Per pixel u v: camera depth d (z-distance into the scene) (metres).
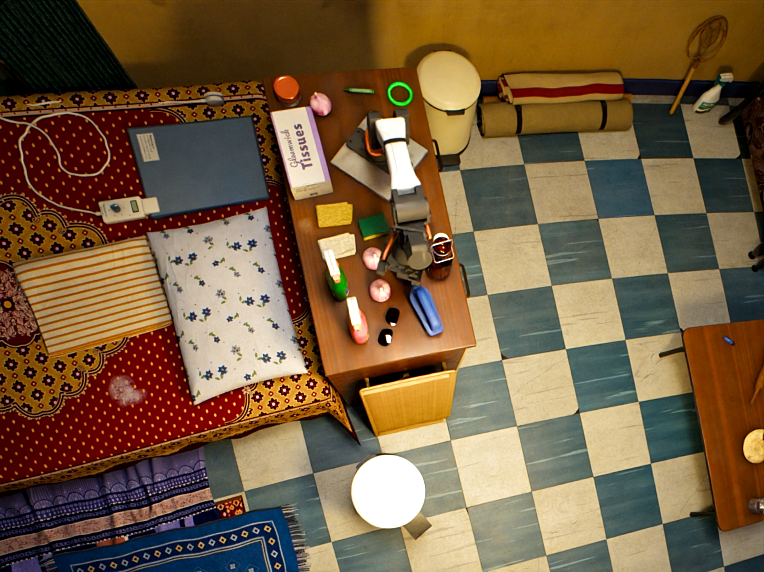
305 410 1.857
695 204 2.519
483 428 2.380
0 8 1.172
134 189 1.530
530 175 2.283
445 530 2.390
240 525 2.136
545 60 2.018
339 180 1.428
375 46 1.746
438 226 1.527
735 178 2.561
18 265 1.452
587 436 2.516
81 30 1.318
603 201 2.391
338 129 1.404
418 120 1.462
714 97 2.337
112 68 1.442
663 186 2.461
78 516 1.943
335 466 2.226
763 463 2.419
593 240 2.404
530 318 2.373
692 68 2.149
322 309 1.470
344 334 1.497
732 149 2.536
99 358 1.569
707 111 2.447
